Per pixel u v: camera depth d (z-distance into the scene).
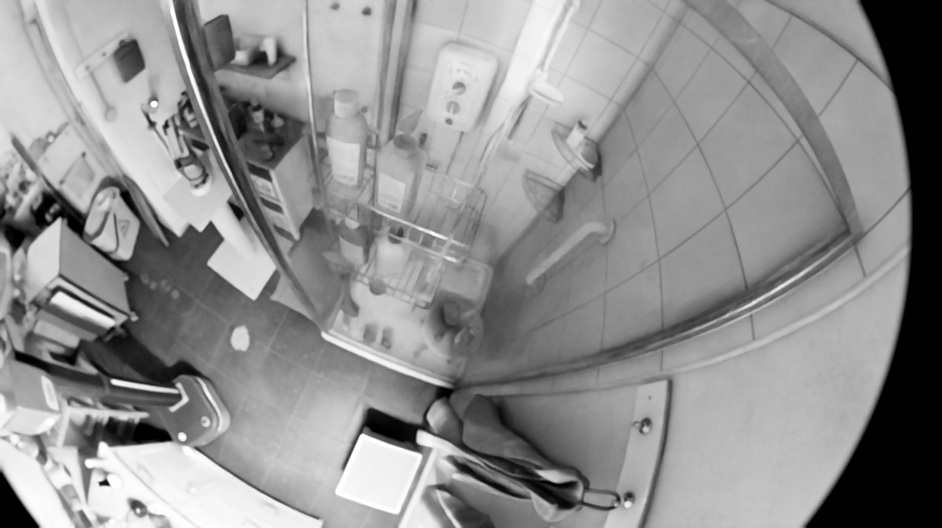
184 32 0.221
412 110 1.288
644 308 0.512
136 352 1.311
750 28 0.070
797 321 0.142
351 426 1.474
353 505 1.178
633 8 0.606
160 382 1.273
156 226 1.621
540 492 0.373
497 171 1.401
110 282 1.267
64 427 0.394
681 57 0.545
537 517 0.430
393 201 0.449
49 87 0.748
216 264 1.824
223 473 1.012
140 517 0.323
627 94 0.848
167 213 1.670
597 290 0.738
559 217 1.202
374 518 1.146
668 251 0.497
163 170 1.510
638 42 0.685
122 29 0.746
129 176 1.302
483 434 0.698
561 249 0.927
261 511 0.854
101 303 1.082
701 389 0.275
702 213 0.416
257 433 1.312
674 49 0.580
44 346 0.707
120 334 1.275
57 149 1.026
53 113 0.878
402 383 1.680
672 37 0.590
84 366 1.028
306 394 1.528
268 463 1.220
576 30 0.760
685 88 0.526
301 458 1.293
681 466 0.221
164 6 0.182
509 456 0.536
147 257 1.702
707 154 0.426
